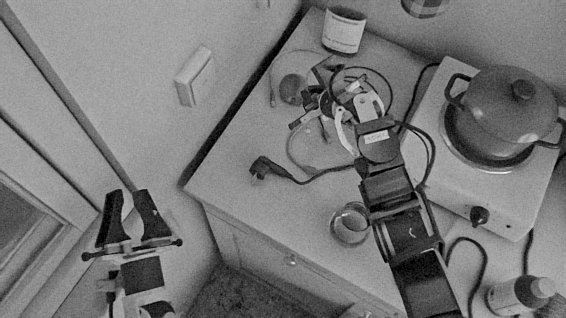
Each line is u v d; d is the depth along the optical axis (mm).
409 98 1047
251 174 955
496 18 918
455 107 931
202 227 1296
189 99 775
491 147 855
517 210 865
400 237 666
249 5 867
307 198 939
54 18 458
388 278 880
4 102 487
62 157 619
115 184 784
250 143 984
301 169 964
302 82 984
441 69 989
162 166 855
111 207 694
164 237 732
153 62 659
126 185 831
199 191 935
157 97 717
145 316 644
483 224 903
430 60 1093
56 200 689
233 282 1705
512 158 900
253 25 932
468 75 986
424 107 949
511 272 895
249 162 966
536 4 854
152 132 756
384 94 1049
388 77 1068
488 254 907
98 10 508
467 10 936
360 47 1100
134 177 774
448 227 926
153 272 672
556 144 840
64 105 574
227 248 1381
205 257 1497
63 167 632
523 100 803
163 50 668
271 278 1469
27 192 639
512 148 844
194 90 761
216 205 924
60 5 457
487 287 881
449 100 873
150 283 665
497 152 864
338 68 751
